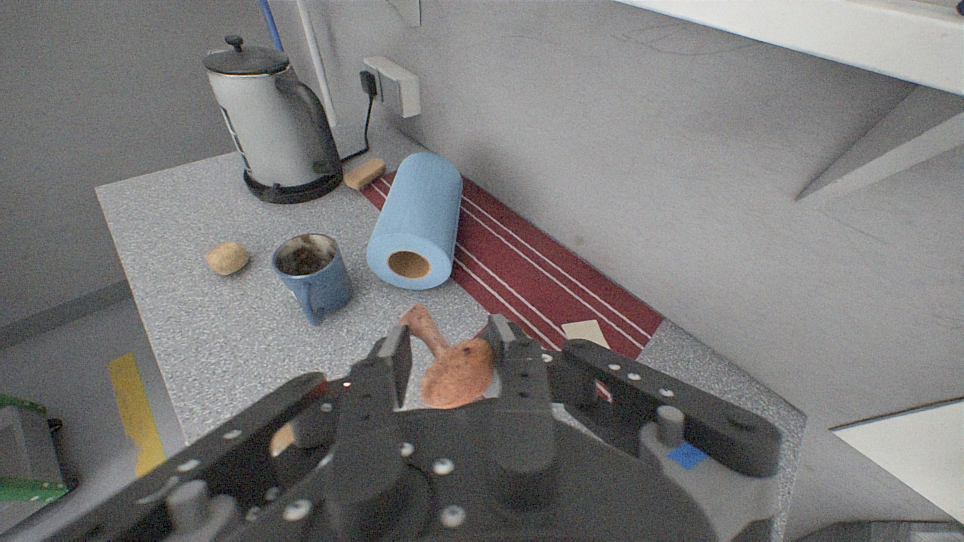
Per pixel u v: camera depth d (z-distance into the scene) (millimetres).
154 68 1025
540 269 545
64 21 859
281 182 557
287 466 86
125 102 1025
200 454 65
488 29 486
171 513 56
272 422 77
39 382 1121
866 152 230
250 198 582
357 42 766
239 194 585
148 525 53
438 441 65
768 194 339
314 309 424
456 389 126
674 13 175
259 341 406
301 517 50
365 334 429
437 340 143
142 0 928
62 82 916
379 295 474
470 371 126
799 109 292
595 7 369
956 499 348
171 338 396
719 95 328
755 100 310
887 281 306
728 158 349
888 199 280
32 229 1048
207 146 1246
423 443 65
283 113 494
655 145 396
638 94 382
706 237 407
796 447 395
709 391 431
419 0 558
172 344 391
